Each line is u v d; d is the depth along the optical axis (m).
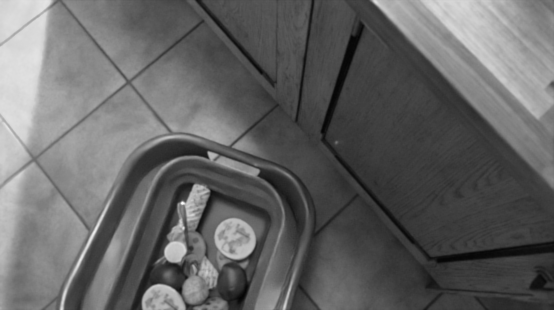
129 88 1.435
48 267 1.339
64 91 1.433
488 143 0.500
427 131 0.708
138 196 1.222
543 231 0.632
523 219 0.653
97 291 1.153
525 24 0.494
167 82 1.440
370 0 0.501
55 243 1.351
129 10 1.482
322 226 1.365
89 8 1.482
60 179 1.384
